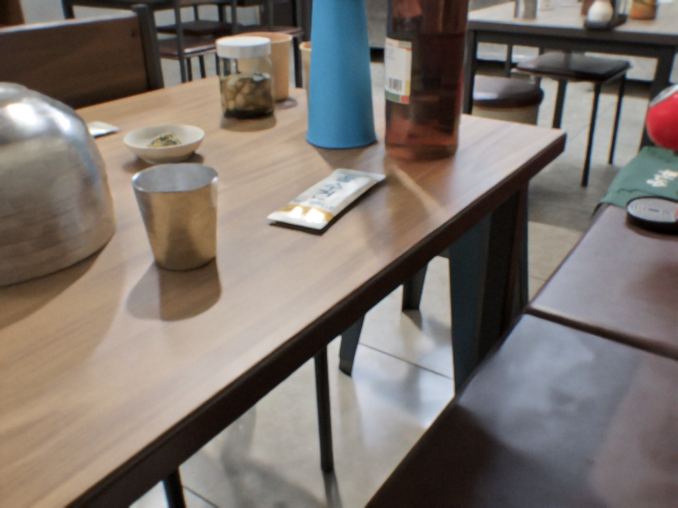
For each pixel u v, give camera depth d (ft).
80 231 1.834
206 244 1.797
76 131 1.836
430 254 2.031
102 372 1.395
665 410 2.572
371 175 2.417
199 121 3.186
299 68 12.635
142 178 1.804
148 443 1.203
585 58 9.056
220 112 3.336
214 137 2.942
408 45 2.399
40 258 1.760
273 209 2.189
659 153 5.416
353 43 2.613
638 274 3.567
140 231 2.040
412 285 5.914
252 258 1.867
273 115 3.275
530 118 7.559
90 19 3.467
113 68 3.647
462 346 4.468
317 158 2.664
